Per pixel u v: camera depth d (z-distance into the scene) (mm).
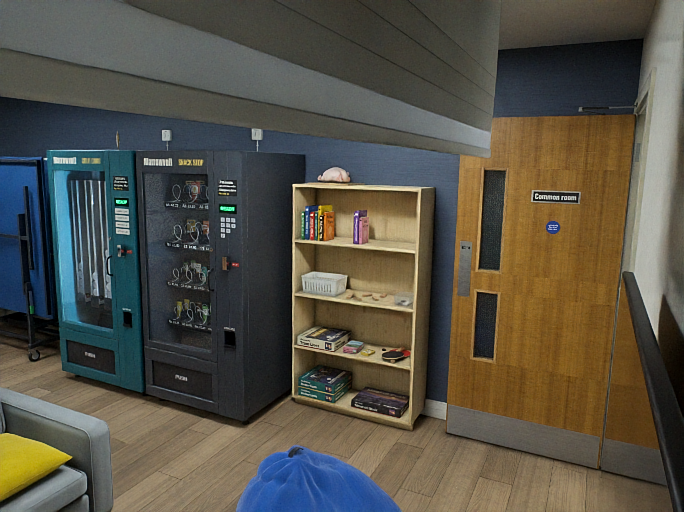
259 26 497
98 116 4771
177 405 3793
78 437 2270
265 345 3582
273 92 529
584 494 2836
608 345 2948
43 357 4674
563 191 2941
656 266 1352
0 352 4776
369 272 3753
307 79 587
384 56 774
